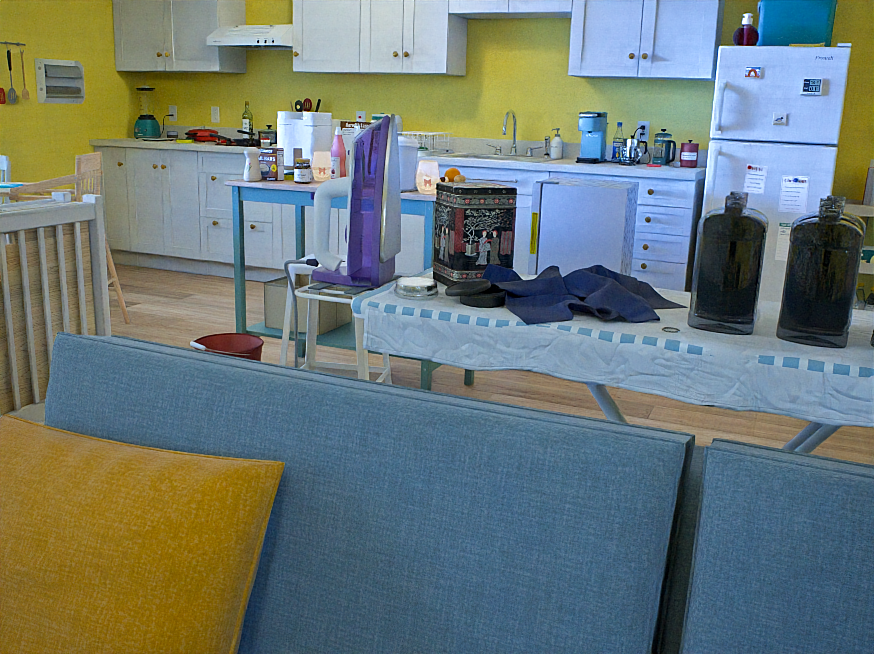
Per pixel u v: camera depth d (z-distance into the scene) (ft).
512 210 4.563
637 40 15.267
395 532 3.017
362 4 17.253
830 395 3.465
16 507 3.124
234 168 18.420
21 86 17.805
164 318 15.620
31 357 8.153
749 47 13.481
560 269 13.503
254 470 3.063
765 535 2.560
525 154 17.598
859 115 15.009
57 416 3.670
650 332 3.812
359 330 9.583
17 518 3.097
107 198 20.075
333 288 11.998
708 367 3.643
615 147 16.477
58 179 13.078
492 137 17.867
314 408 3.182
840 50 12.961
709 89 15.936
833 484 2.515
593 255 13.272
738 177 13.984
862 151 15.119
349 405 3.134
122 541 2.922
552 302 4.269
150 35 19.567
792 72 13.305
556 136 17.006
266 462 3.125
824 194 13.511
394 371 12.920
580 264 13.375
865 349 3.648
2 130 17.526
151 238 19.795
